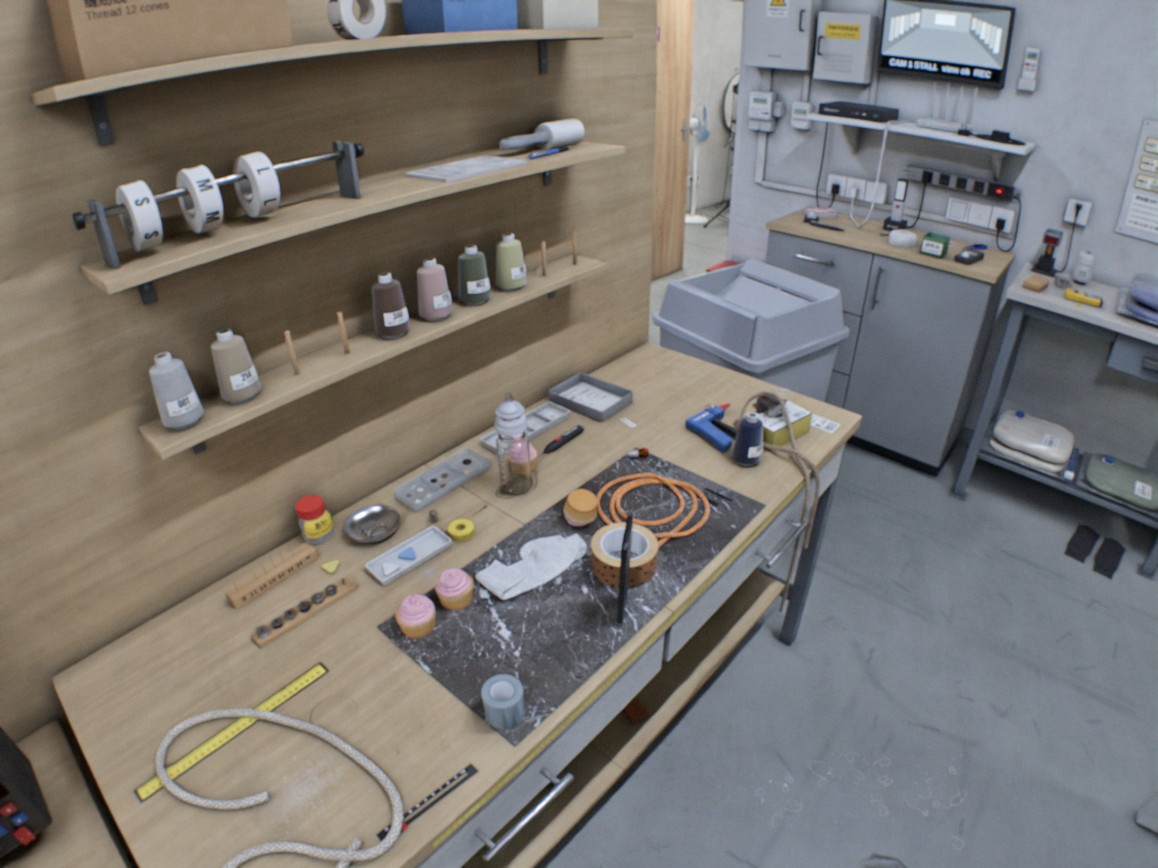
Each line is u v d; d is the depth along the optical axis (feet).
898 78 7.839
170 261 2.509
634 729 4.935
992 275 6.993
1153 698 5.486
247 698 3.024
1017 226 7.570
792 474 4.458
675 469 4.525
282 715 2.910
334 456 4.096
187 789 2.600
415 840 2.463
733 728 5.714
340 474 4.180
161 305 2.975
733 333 6.721
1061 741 5.262
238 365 3.129
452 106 3.792
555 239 4.886
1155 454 7.476
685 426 4.958
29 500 2.768
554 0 3.459
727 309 6.725
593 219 5.120
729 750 5.531
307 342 3.671
